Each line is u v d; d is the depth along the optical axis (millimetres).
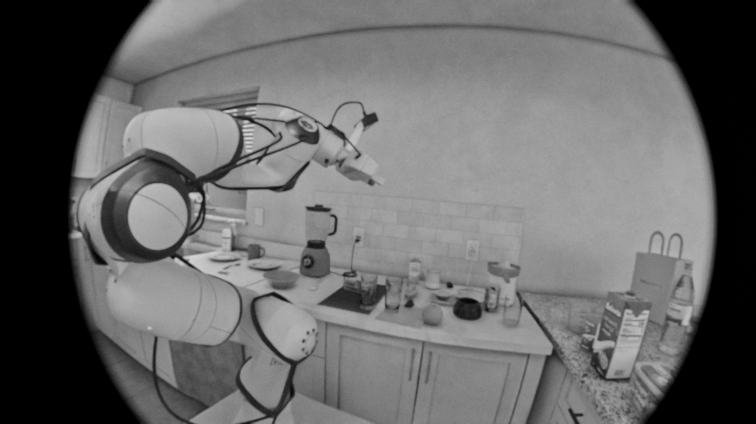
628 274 1234
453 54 1411
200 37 1493
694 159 1099
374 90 1520
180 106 1949
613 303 584
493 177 1394
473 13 1257
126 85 2002
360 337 945
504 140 1373
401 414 922
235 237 1673
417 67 1459
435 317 888
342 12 1348
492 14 1236
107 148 1760
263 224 1718
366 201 1549
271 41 1648
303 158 577
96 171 1683
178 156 285
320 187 1614
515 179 1368
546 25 1221
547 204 1335
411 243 1500
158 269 272
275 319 433
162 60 1722
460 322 952
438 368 893
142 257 210
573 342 775
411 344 904
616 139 1228
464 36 1391
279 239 1693
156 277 264
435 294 1164
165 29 1310
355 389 967
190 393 1204
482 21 1313
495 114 1377
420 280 1493
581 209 1293
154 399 1162
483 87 1384
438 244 1467
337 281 1332
